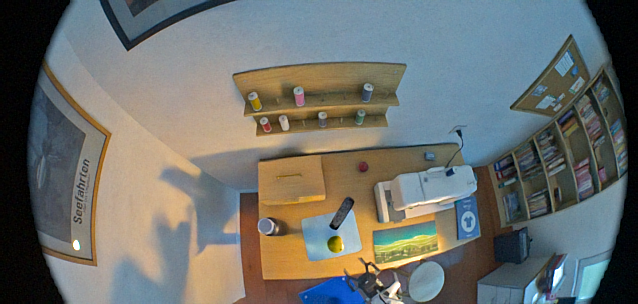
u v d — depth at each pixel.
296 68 0.441
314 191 0.754
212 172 1.080
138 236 0.424
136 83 0.336
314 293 1.261
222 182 1.290
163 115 0.507
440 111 0.694
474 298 1.147
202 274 0.790
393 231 0.805
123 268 0.284
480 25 0.299
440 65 0.459
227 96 0.509
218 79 0.439
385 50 0.420
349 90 0.540
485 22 0.284
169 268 0.548
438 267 0.965
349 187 0.890
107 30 0.134
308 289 1.275
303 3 0.291
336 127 0.646
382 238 0.792
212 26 0.291
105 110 0.301
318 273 0.728
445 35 0.356
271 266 0.732
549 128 0.862
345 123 0.654
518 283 0.703
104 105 0.293
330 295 1.257
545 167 0.888
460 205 0.838
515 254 1.002
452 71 0.478
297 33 0.359
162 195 0.633
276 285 1.285
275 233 0.621
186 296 0.581
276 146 0.855
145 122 0.507
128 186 0.425
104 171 0.305
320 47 0.403
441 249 0.761
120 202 0.368
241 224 1.481
